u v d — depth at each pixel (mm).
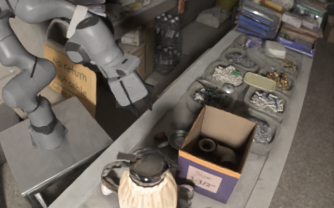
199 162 737
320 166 1894
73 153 1092
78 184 836
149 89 841
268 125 1003
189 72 1346
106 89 2461
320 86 2730
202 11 3692
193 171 779
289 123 1109
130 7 1822
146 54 2429
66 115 1259
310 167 1888
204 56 1473
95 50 690
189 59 2924
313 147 2046
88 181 849
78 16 771
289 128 1085
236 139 930
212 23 3585
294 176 1825
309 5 1886
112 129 2096
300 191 1724
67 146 1118
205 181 785
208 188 803
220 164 898
